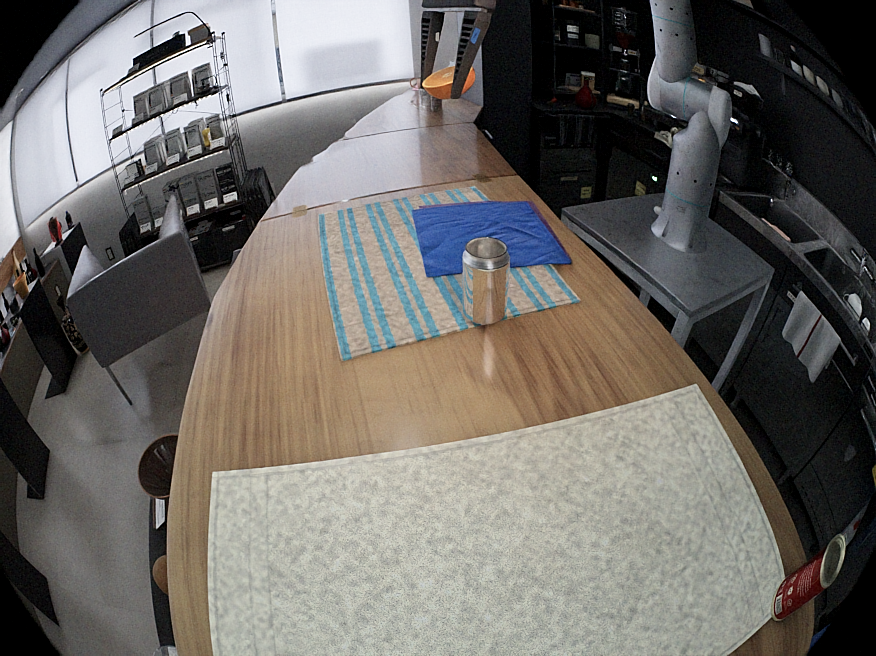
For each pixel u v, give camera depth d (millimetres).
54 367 1729
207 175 2235
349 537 397
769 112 1208
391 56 2340
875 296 772
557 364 565
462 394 537
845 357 793
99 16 845
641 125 1661
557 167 2015
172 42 1515
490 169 1098
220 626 306
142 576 1091
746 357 1385
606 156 2030
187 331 2163
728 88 1241
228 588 343
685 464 424
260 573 361
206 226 2616
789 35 556
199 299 1742
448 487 438
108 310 1437
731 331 1459
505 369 564
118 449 1546
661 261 819
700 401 489
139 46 1567
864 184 651
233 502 424
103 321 1440
